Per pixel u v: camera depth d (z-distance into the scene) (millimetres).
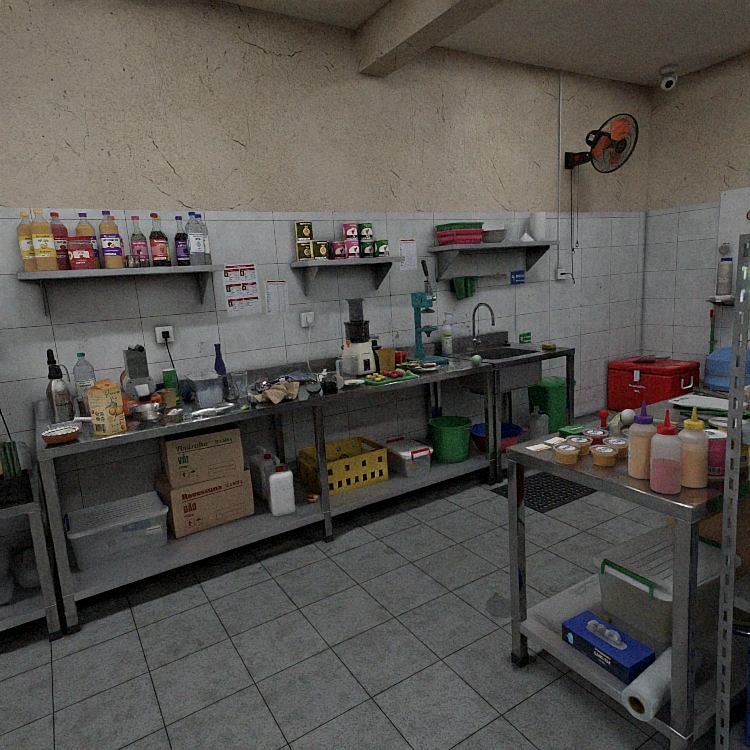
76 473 2803
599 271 4816
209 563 2759
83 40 2603
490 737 1650
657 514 2981
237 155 3035
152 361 2927
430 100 3663
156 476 2862
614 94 4623
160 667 2043
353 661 1997
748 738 1437
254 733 1720
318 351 3445
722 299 4444
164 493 2747
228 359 3143
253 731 1728
